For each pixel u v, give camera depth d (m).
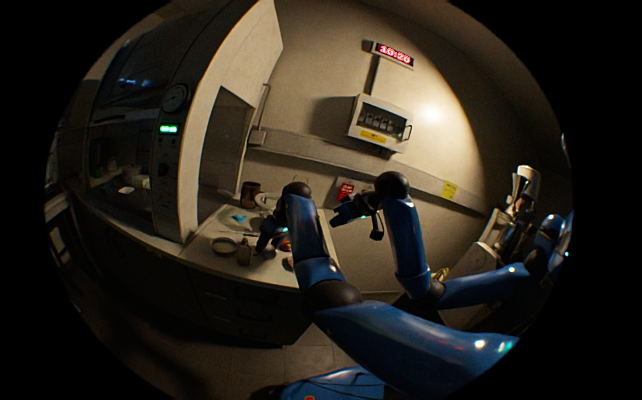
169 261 0.445
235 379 0.380
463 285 0.233
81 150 0.425
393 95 0.854
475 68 0.615
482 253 0.533
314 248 0.323
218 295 0.508
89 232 0.417
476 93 0.756
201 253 0.455
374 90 0.846
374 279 1.412
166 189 0.384
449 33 0.374
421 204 1.141
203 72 0.275
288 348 0.766
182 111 0.310
